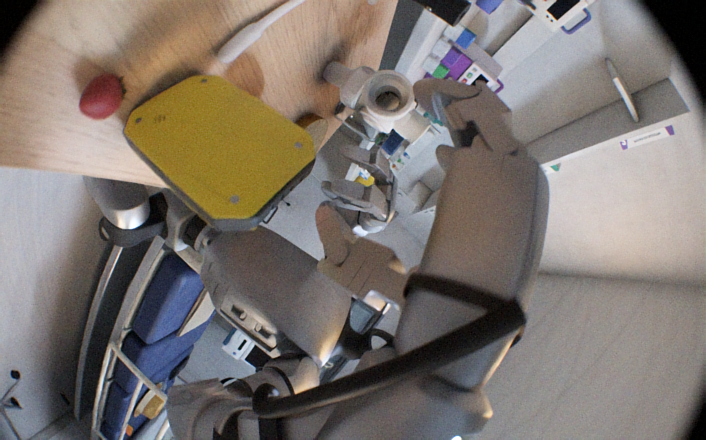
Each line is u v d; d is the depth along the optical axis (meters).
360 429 0.055
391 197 0.331
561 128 0.555
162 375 1.005
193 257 0.647
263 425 0.072
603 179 0.530
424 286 0.058
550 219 1.005
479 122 0.069
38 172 0.278
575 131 0.466
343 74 0.238
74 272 0.662
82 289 0.760
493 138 0.063
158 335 0.701
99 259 0.833
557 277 1.286
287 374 0.296
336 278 0.109
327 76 0.247
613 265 0.729
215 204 0.088
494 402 1.154
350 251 0.116
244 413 0.085
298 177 0.109
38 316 0.432
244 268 0.350
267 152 0.104
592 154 0.510
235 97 0.108
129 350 0.636
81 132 0.057
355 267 0.106
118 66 0.053
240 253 0.363
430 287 0.056
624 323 0.579
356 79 0.227
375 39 0.264
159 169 0.083
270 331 0.349
